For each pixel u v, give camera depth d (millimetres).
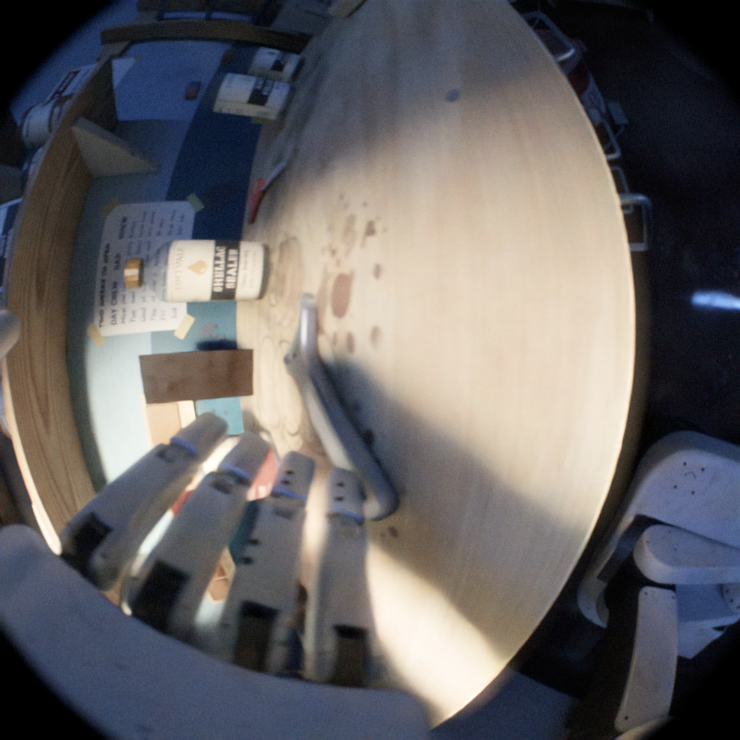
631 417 577
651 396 520
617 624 169
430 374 105
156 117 285
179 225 411
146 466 55
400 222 111
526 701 432
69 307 285
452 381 97
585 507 56
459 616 93
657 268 457
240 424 548
